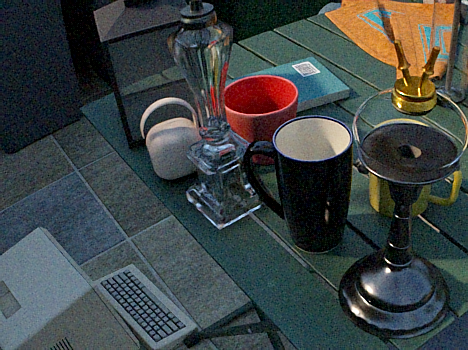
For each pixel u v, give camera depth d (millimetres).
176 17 728
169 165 761
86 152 2057
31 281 1232
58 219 1838
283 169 608
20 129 2021
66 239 1780
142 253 1741
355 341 633
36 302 1197
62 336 1225
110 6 749
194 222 747
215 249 718
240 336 1557
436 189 785
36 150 2082
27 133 2055
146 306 1566
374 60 1006
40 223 1829
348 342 633
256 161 809
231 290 1652
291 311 658
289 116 758
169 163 758
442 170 498
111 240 1774
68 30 2469
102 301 1262
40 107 2021
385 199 728
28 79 1904
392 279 627
